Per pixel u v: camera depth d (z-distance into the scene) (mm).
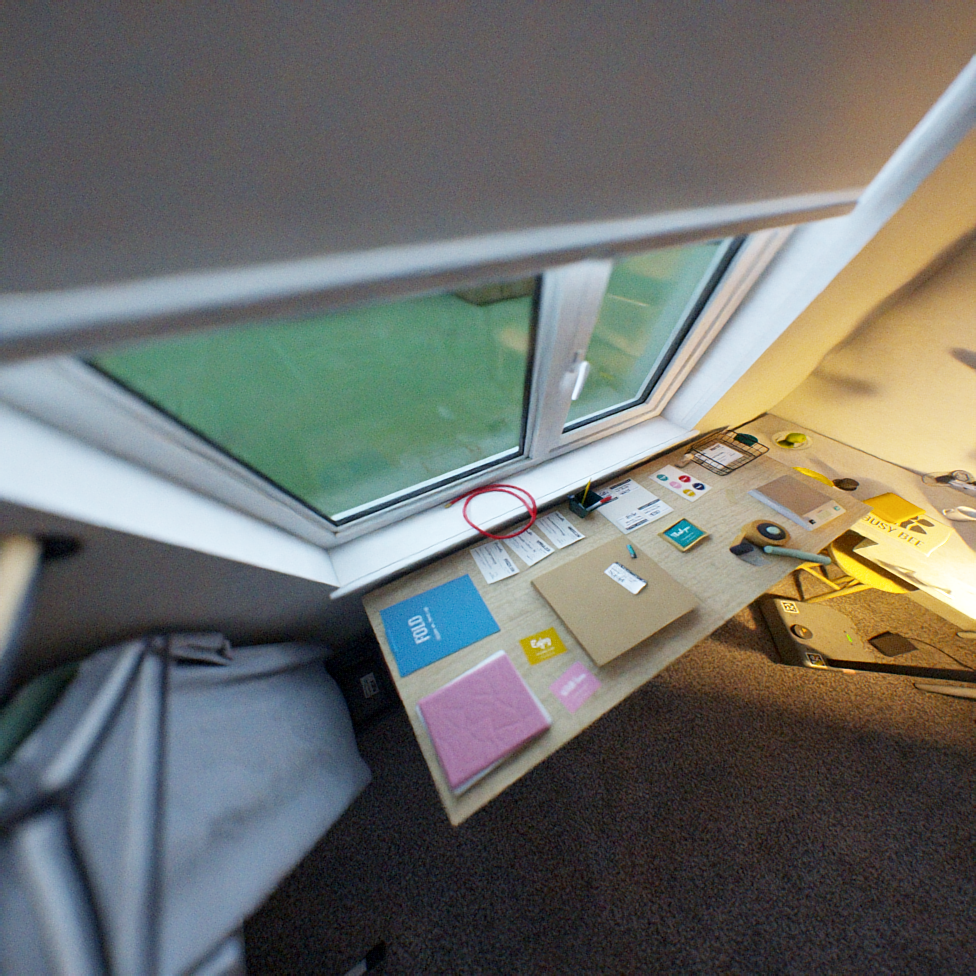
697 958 877
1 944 244
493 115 244
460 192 275
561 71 242
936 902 928
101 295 224
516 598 846
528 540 973
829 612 1382
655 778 1132
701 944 892
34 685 399
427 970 879
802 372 1253
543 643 764
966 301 971
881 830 1029
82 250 204
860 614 1502
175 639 519
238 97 185
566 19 221
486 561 927
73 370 320
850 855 995
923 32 358
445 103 227
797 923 911
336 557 838
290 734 611
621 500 1068
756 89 322
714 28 265
